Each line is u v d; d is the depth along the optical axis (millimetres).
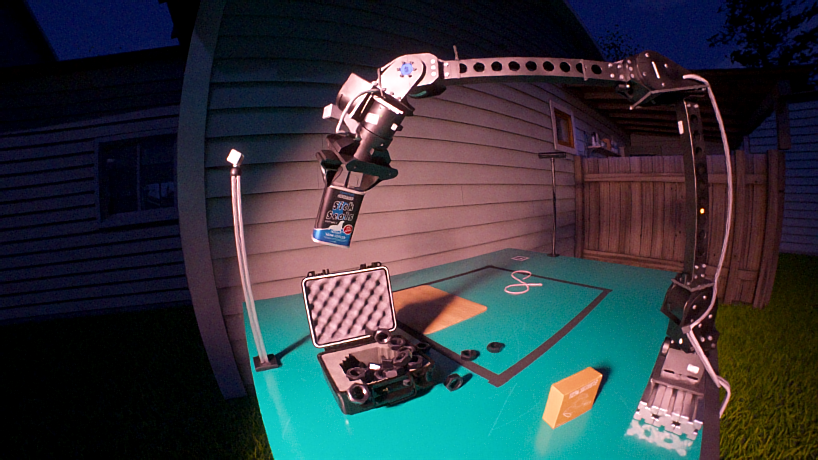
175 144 2335
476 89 2057
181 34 1248
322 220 493
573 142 3023
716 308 260
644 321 614
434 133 1866
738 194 1377
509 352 628
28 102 1154
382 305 658
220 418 1052
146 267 2214
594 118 3524
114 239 1958
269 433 360
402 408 460
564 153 1421
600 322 683
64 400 687
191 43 971
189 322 2119
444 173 1937
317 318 583
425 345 690
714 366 328
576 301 867
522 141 2418
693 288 283
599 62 314
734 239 1436
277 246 1380
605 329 636
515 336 703
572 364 521
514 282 1158
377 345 602
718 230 1639
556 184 2784
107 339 1447
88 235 1755
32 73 1097
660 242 2248
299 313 925
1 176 1070
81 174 1654
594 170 2918
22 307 1225
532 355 595
